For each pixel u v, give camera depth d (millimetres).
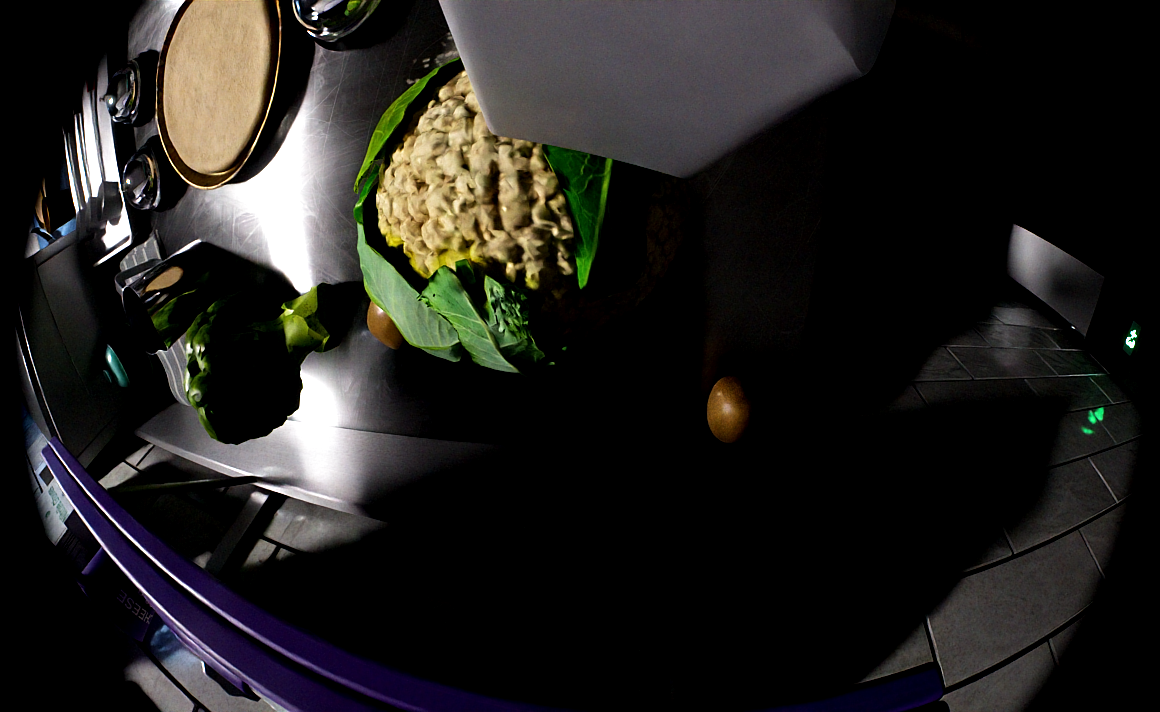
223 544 290
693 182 247
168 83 192
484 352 176
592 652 249
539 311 160
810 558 291
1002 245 776
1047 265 590
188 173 251
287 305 282
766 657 226
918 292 728
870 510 318
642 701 204
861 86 813
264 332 268
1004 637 158
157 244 306
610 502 326
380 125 152
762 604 266
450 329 173
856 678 190
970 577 222
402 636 253
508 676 231
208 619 69
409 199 147
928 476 333
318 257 306
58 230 313
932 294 719
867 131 881
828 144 218
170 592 71
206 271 300
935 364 500
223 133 230
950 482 318
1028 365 460
